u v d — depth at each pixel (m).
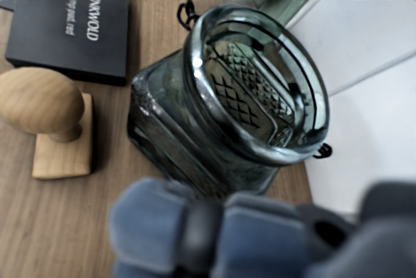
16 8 0.144
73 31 0.156
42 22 0.148
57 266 0.122
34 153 0.123
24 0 0.148
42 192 0.129
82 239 0.130
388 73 0.186
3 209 0.120
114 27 0.174
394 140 0.177
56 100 0.086
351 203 0.204
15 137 0.132
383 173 0.182
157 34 0.213
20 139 0.133
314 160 0.247
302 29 0.283
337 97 0.227
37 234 0.122
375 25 0.200
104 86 0.169
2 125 0.132
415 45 0.173
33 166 0.119
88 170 0.130
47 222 0.126
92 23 0.166
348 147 0.211
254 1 0.155
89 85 0.164
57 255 0.123
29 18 0.145
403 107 0.174
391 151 0.179
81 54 0.153
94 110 0.159
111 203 0.144
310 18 0.272
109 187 0.146
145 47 0.201
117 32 0.174
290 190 0.227
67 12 0.159
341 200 0.213
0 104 0.079
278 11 0.160
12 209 0.121
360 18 0.214
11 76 0.082
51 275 0.120
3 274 0.113
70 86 0.092
